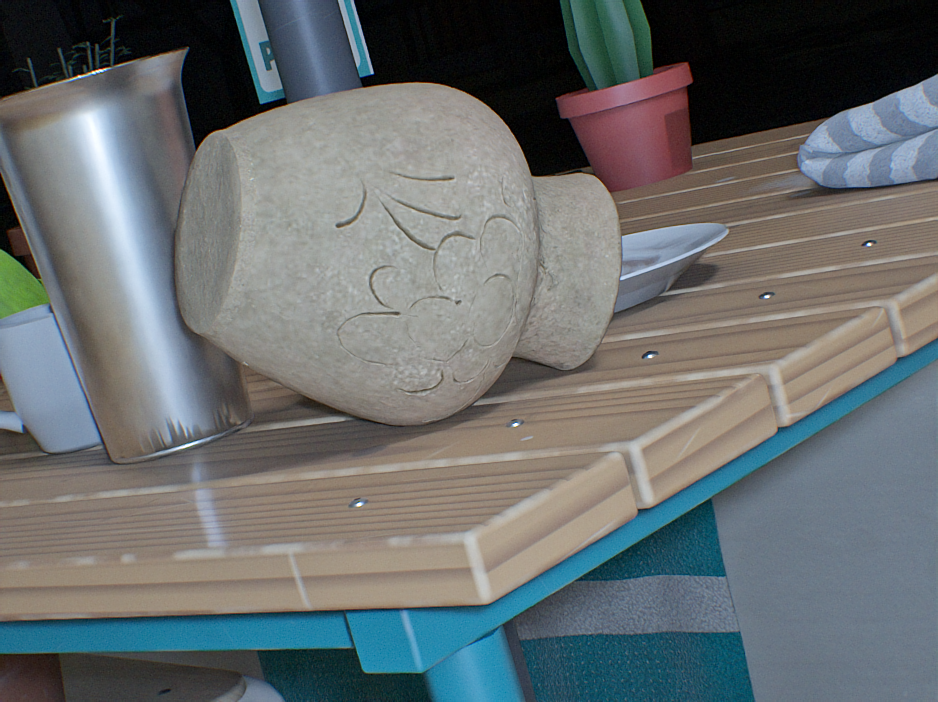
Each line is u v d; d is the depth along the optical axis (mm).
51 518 761
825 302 758
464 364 703
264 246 684
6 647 804
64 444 894
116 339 811
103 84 791
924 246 815
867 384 822
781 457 1747
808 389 689
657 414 652
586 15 1301
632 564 1870
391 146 695
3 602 712
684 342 757
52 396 885
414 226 687
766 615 1801
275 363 707
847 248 860
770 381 679
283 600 625
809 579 1763
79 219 802
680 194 1206
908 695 1734
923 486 1671
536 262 712
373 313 690
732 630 1820
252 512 676
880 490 1697
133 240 804
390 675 2088
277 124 704
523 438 672
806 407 687
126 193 801
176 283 737
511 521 584
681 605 1843
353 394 713
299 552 615
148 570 660
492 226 694
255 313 692
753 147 1347
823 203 1008
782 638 1797
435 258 688
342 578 607
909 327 734
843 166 1014
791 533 1761
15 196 816
